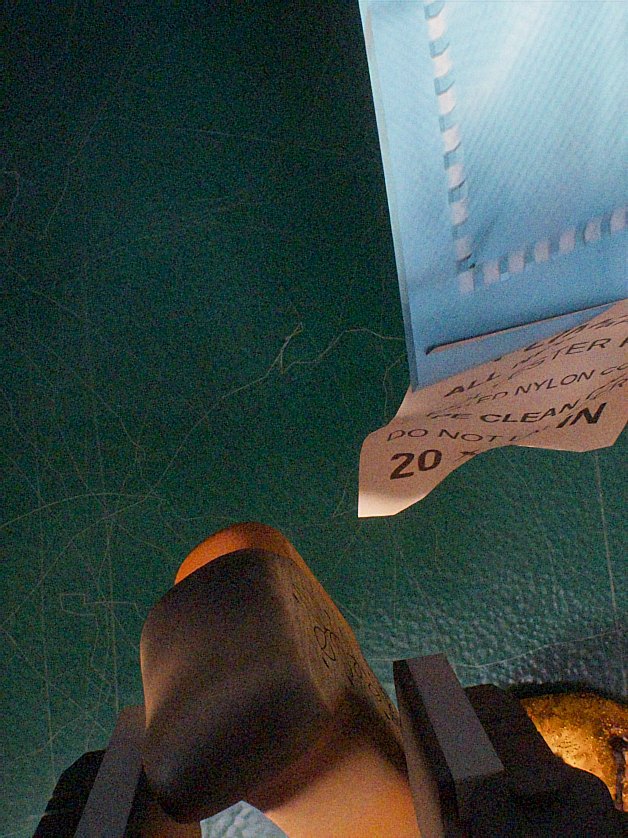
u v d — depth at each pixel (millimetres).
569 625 265
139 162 275
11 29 279
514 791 85
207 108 279
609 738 248
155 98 278
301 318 272
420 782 114
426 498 266
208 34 283
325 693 104
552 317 111
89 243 271
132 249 272
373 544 264
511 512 267
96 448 262
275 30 284
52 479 260
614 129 97
